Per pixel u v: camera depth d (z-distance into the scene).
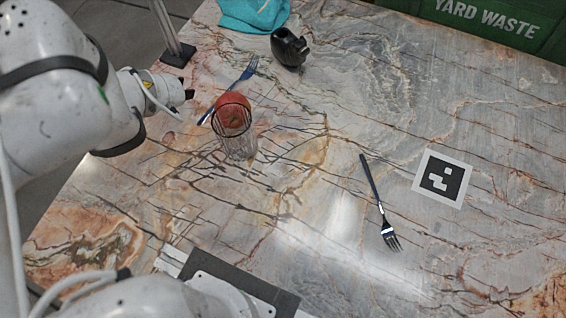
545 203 0.588
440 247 0.568
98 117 0.306
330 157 0.648
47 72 0.285
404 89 0.705
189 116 0.703
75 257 0.590
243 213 0.611
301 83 0.723
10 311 0.255
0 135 0.268
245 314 0.427
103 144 0.466
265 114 0.695
